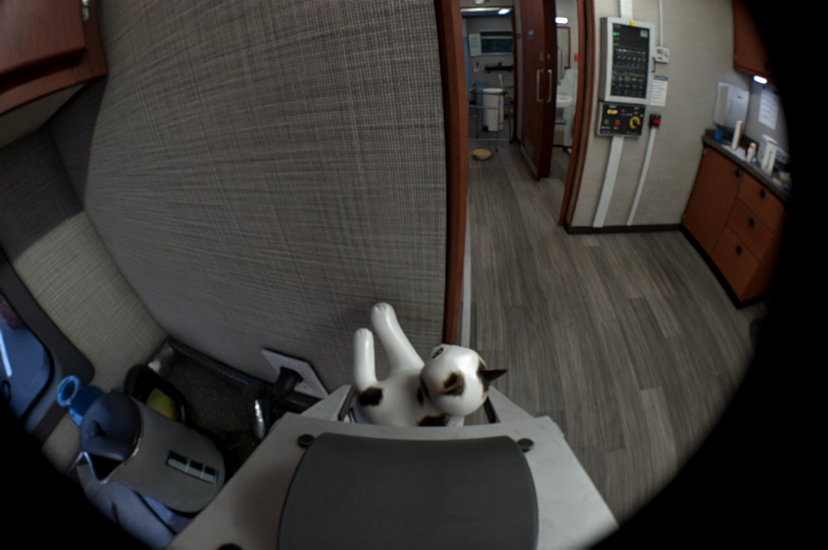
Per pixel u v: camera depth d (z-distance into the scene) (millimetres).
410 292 195
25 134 227
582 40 1403
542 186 2673
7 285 185
